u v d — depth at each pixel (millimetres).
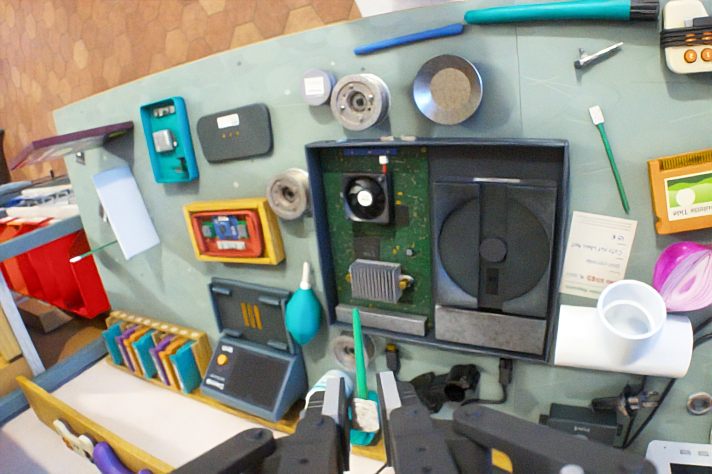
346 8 1325
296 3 1392
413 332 550
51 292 1150
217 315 732
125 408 821
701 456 367
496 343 497
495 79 418
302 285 611
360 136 512
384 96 471
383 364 634
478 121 443
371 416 154
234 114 572
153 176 713
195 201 686
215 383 702
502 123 432
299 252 624
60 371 897
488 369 555
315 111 526
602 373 482
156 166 680
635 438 477
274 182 562
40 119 2432
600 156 399
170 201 716
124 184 720
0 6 2236
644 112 363
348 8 1322
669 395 450
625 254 421
